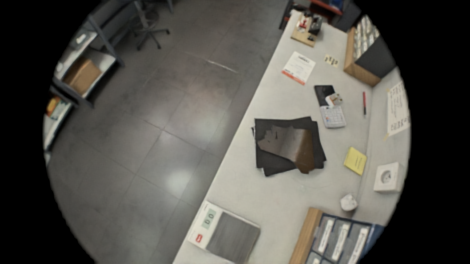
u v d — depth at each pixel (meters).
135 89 1.577
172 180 1.328
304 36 0.689
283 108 0.583
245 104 1.568
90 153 1.362
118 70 1.645
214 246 0.420
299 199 0.489
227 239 0.427
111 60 1.482
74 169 1.308
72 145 1.375
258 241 0.448
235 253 0.416
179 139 1.437
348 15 1.365
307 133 0.532
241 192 0.490
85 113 1.479
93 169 1.320
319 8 1.823
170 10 1.877
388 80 0.541
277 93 0.601
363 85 0.637
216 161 1.389
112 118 1.474
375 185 0.403
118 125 1.455
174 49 1.750
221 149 1.423
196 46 1.772
